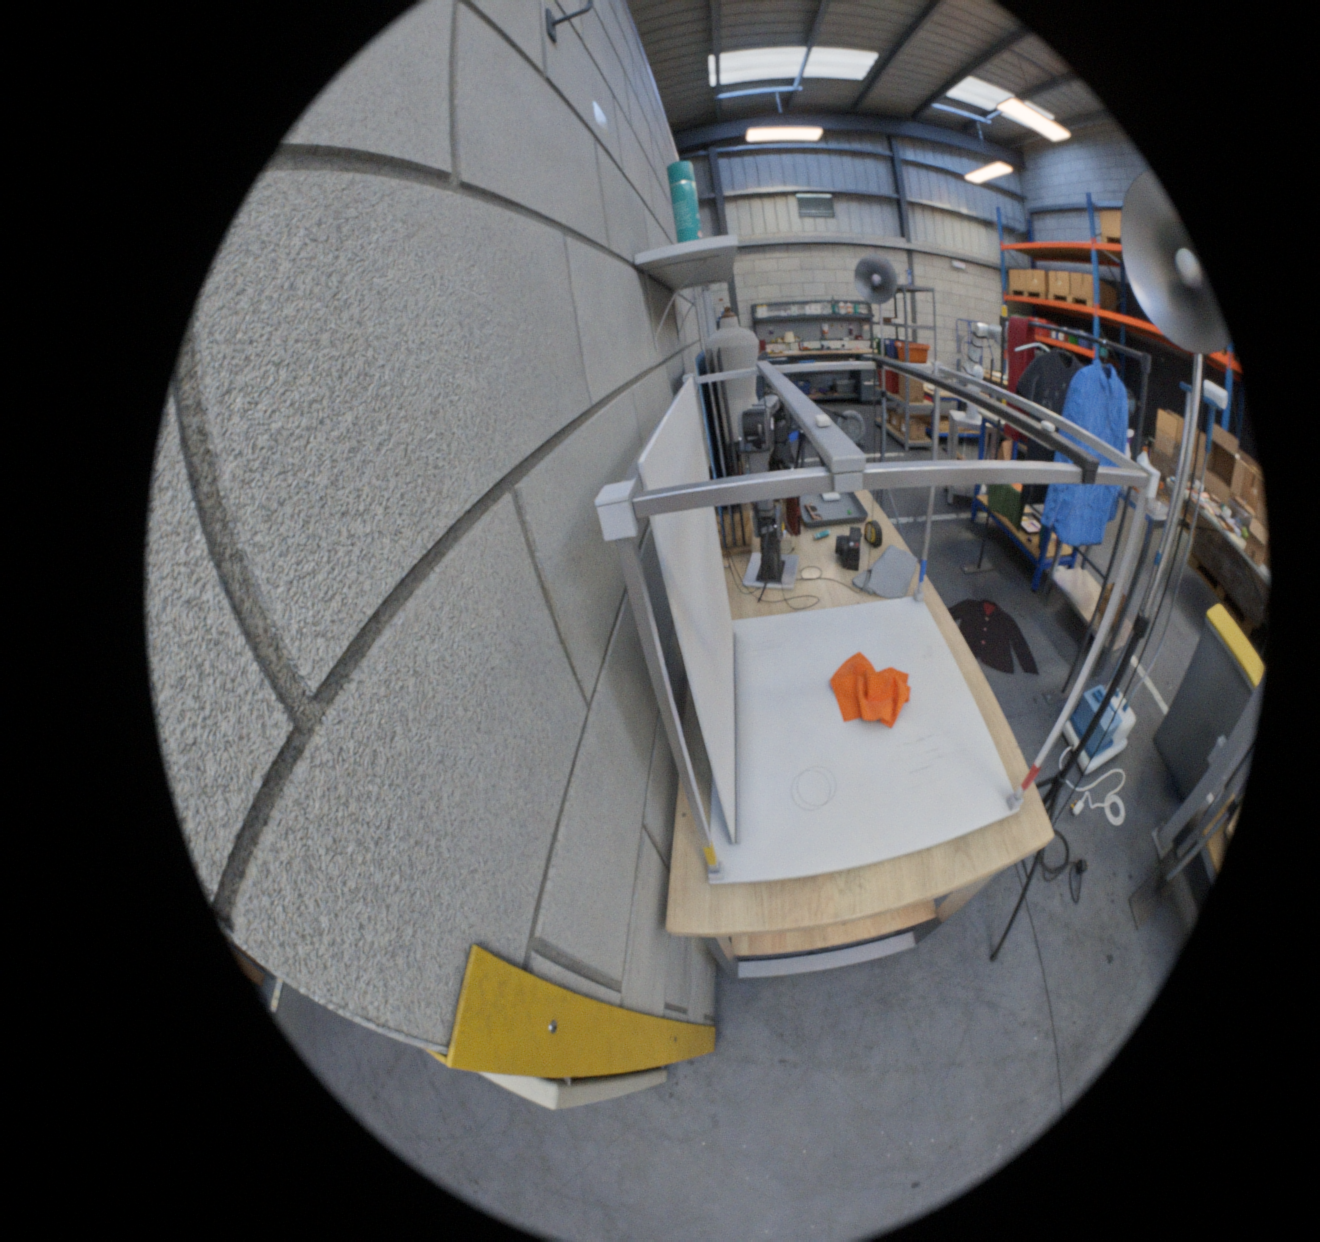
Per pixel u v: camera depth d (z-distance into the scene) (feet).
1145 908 1.261
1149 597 1.225
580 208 1.288
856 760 2.130
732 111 13.432
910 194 15.377
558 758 1.023
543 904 0.789
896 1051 1.938
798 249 17.997
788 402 1.199
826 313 19.283
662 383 3.148
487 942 0.534
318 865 0.232
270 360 0.194
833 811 1.916
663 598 2.623
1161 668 3.499
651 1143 1.535
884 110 12.077
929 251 16.454
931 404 12.704
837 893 1.584
